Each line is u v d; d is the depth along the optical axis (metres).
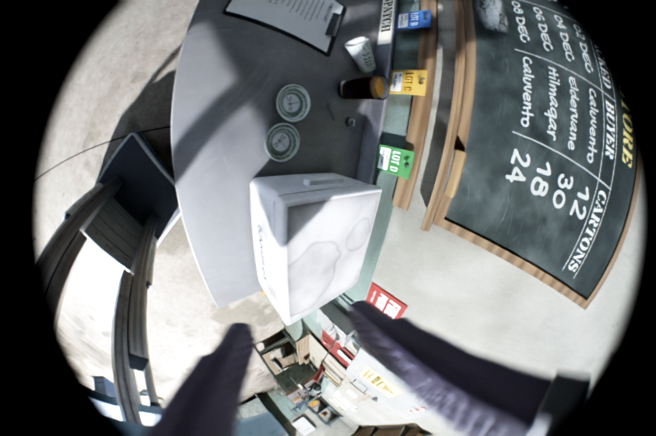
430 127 0.453
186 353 1.104
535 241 0.271
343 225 0.406
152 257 0.511
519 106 0.227
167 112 0.573
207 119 0.255
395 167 0.518
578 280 0.143
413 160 0.502
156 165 0.538
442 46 0.318
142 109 0.431
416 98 0.432
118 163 0.350
